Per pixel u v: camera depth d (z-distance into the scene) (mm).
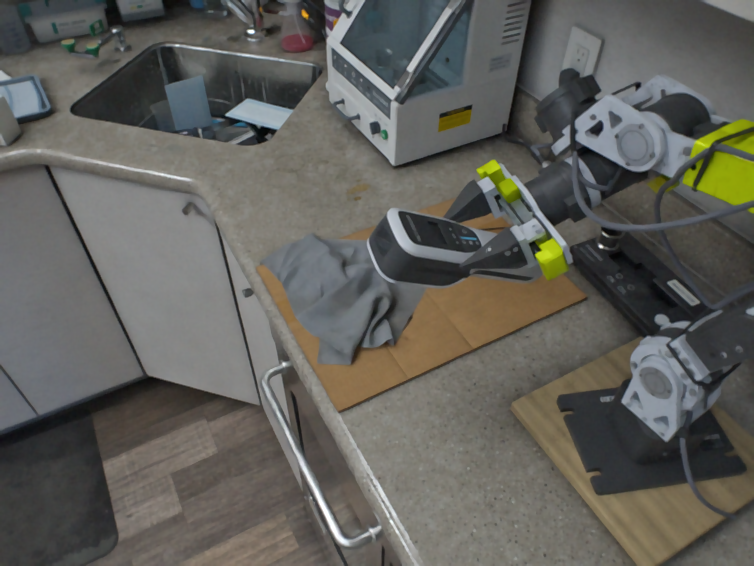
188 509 1566
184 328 1500
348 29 1139
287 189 1066
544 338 822
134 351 1681
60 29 1494
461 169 1112
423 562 611
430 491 665
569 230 987
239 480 1624
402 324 829
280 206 1031
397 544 631
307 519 1548
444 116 1083
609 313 856
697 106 501
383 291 855
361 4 1123
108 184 1195
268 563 1470
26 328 1444
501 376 777
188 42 1508
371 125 1100
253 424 1747
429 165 1121
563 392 740
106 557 1479
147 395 1818
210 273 1305
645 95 546
